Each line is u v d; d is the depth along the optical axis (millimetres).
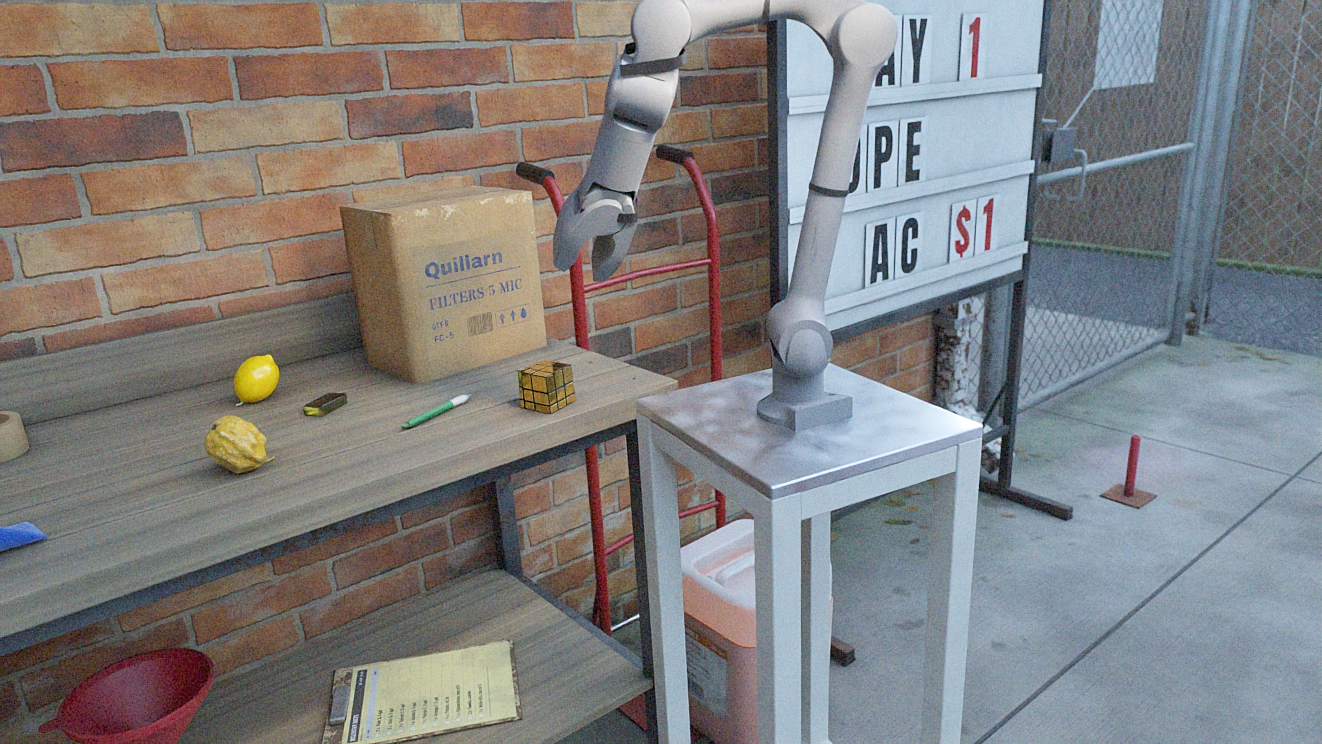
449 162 1719
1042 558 2478
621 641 2225
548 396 1283
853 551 2567
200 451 1232
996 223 2422
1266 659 2031
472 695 1557
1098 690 1964
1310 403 3396
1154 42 3408
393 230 1370
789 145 1872
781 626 1034
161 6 1370
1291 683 1952
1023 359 4044
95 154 1360
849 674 2060
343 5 1534
